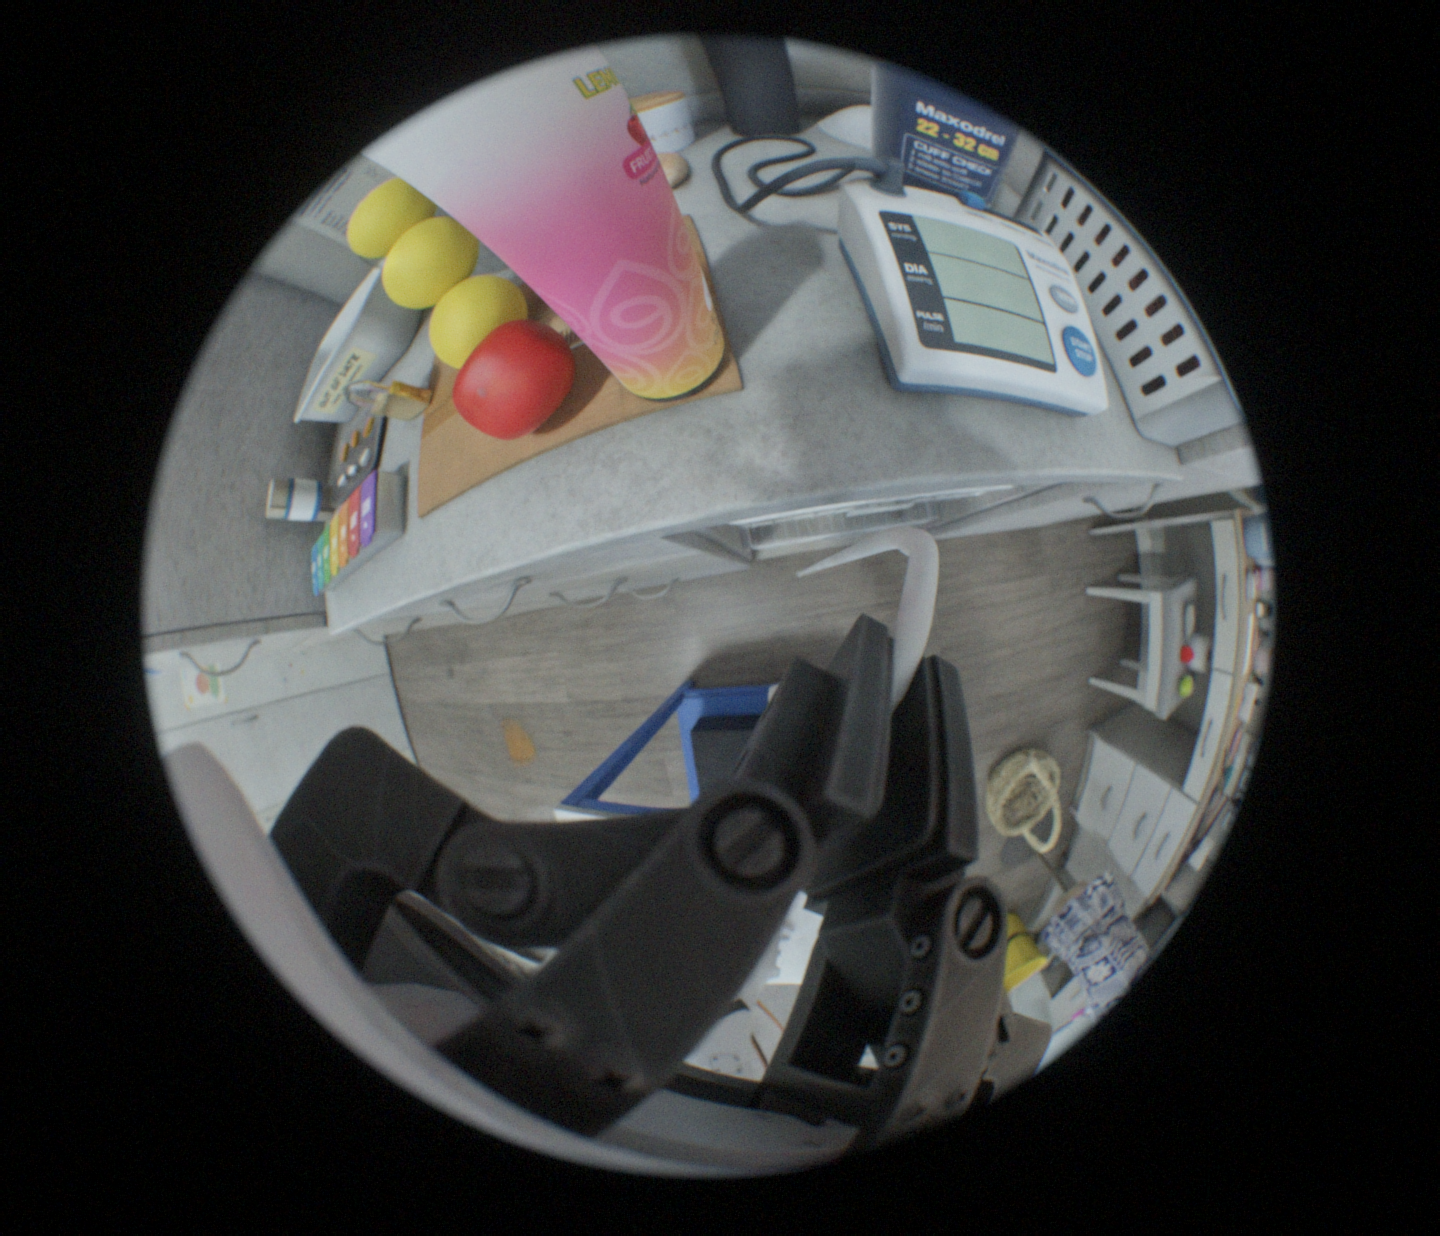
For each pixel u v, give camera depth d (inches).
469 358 4.06
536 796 51.06
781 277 5.28
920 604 2.16
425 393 6.97
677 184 5.39
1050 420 4.27
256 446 4.79
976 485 5.54
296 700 32.35
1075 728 31.21
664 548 12.24
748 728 32.51
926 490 5.85
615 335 3.59
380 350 6.87
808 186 4.35
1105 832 19.19
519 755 50.86
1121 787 18.98
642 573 20.73
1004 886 33.99
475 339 4.99
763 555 36.55
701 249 5.37
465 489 7.07
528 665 48.72
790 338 5.42
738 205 4.47
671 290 3.10
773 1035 18.47
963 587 35.36
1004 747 34.66
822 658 39.75
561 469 6.59
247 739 17.57
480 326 4.80
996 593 34.28
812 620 39.72
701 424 5.92
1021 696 33.88
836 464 5.49
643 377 4.74
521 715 49.93
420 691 56.71
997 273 2.64
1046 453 4.41
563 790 49.45
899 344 3.95
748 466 5.81
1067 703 31.71
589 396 6.15
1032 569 32.67
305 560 9.06
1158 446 2.96
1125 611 27.69
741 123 3.72
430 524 7.65
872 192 2.60
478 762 53.89
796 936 13.63
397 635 57.60
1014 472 4.71
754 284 5.42
